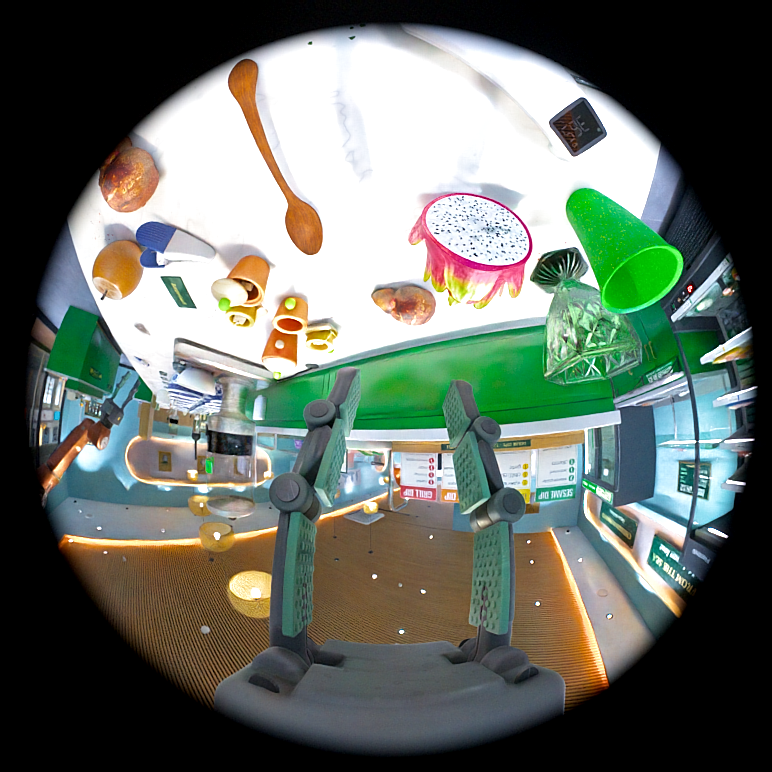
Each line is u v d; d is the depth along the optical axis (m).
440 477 10.519
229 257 0.160
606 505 1.739
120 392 1.845
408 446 0.477
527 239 0.103
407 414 0.403
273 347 0.314
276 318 0.245
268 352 0.310
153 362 0.417
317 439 0.080
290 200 0.108
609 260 0.062
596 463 1.658
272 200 0.109
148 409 2.094
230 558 2.041
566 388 0.257
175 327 0.266
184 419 3.469
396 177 0.104
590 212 0.062
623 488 1.041
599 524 1.802
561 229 0.116
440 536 4.054
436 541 3.795
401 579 2.437
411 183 0.110
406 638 1.139
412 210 0.138
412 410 0.398
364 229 0.161
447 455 0.452
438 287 0.159
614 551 1.073
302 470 0.069
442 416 0.365
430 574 2.525
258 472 5.268
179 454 3.185
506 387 0.315
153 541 1.239
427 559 3.043
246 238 0.143
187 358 0.334
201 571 1.368
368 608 1.687
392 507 0.779
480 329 0.347
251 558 2.277
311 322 0.333
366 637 1.145
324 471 0.069
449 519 5.096
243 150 0.052
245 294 0.174
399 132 0.064
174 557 1.274
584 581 1.117
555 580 1.498
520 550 2.718
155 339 0.285
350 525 4.712
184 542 1.779
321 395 0.547
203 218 0.096
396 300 0.241
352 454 0.929
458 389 0.113
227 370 0.438
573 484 0.285
